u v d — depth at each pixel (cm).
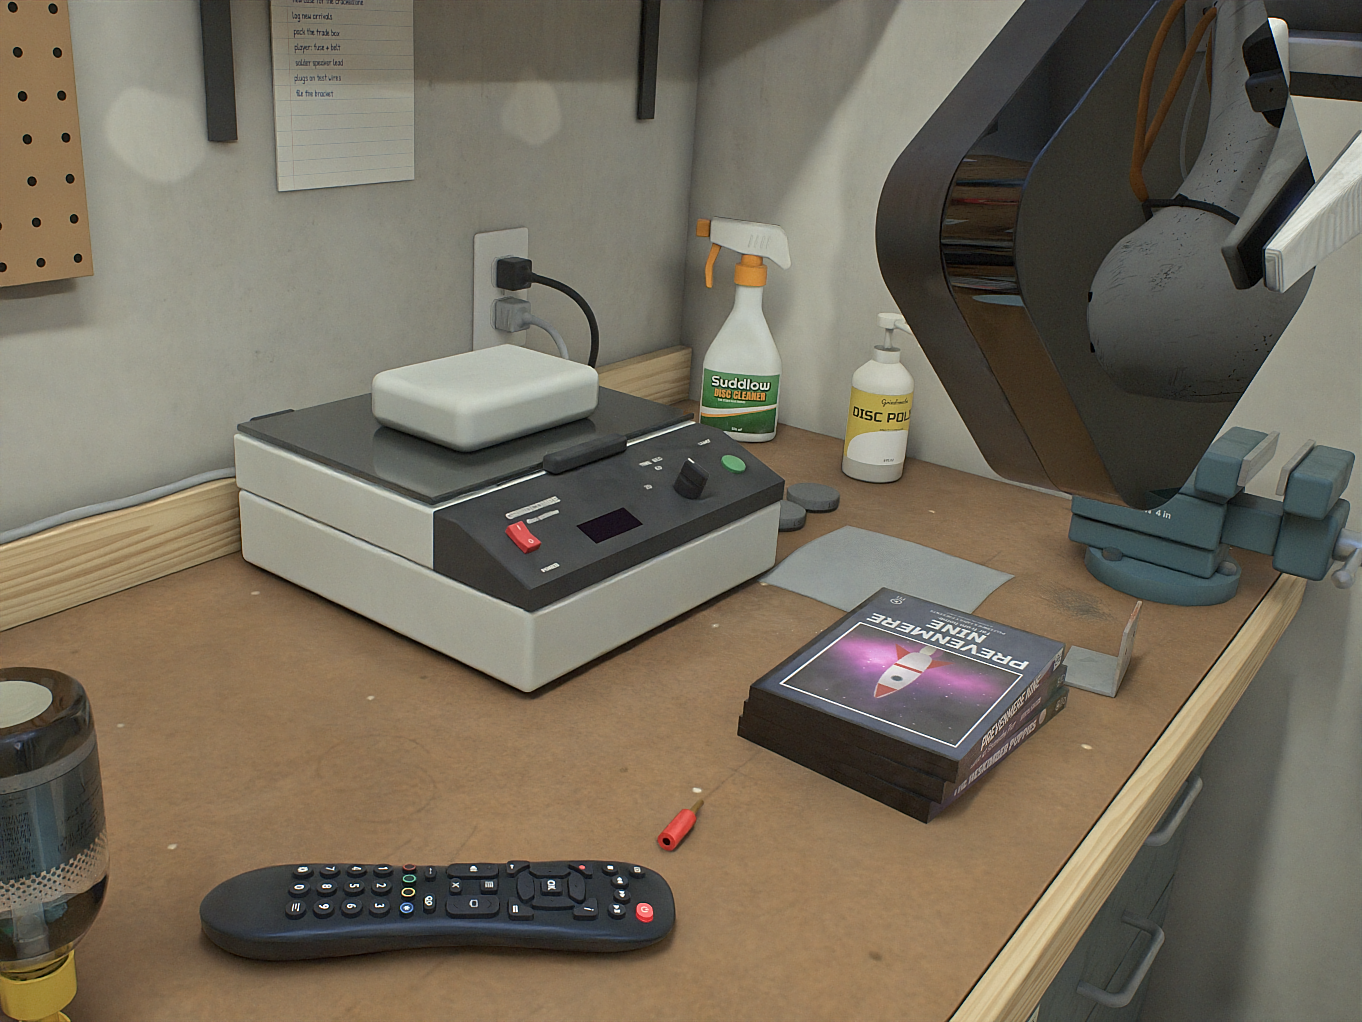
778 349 143.3
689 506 94.8
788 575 105.7
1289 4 35.5
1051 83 25.9
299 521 94.0
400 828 70.9
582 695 85.7
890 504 122.8
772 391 135.3
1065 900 69.0
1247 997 131.4
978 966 63.7
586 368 101.3
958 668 83.6
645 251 140.7
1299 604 116.6
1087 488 29.1
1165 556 107.4
